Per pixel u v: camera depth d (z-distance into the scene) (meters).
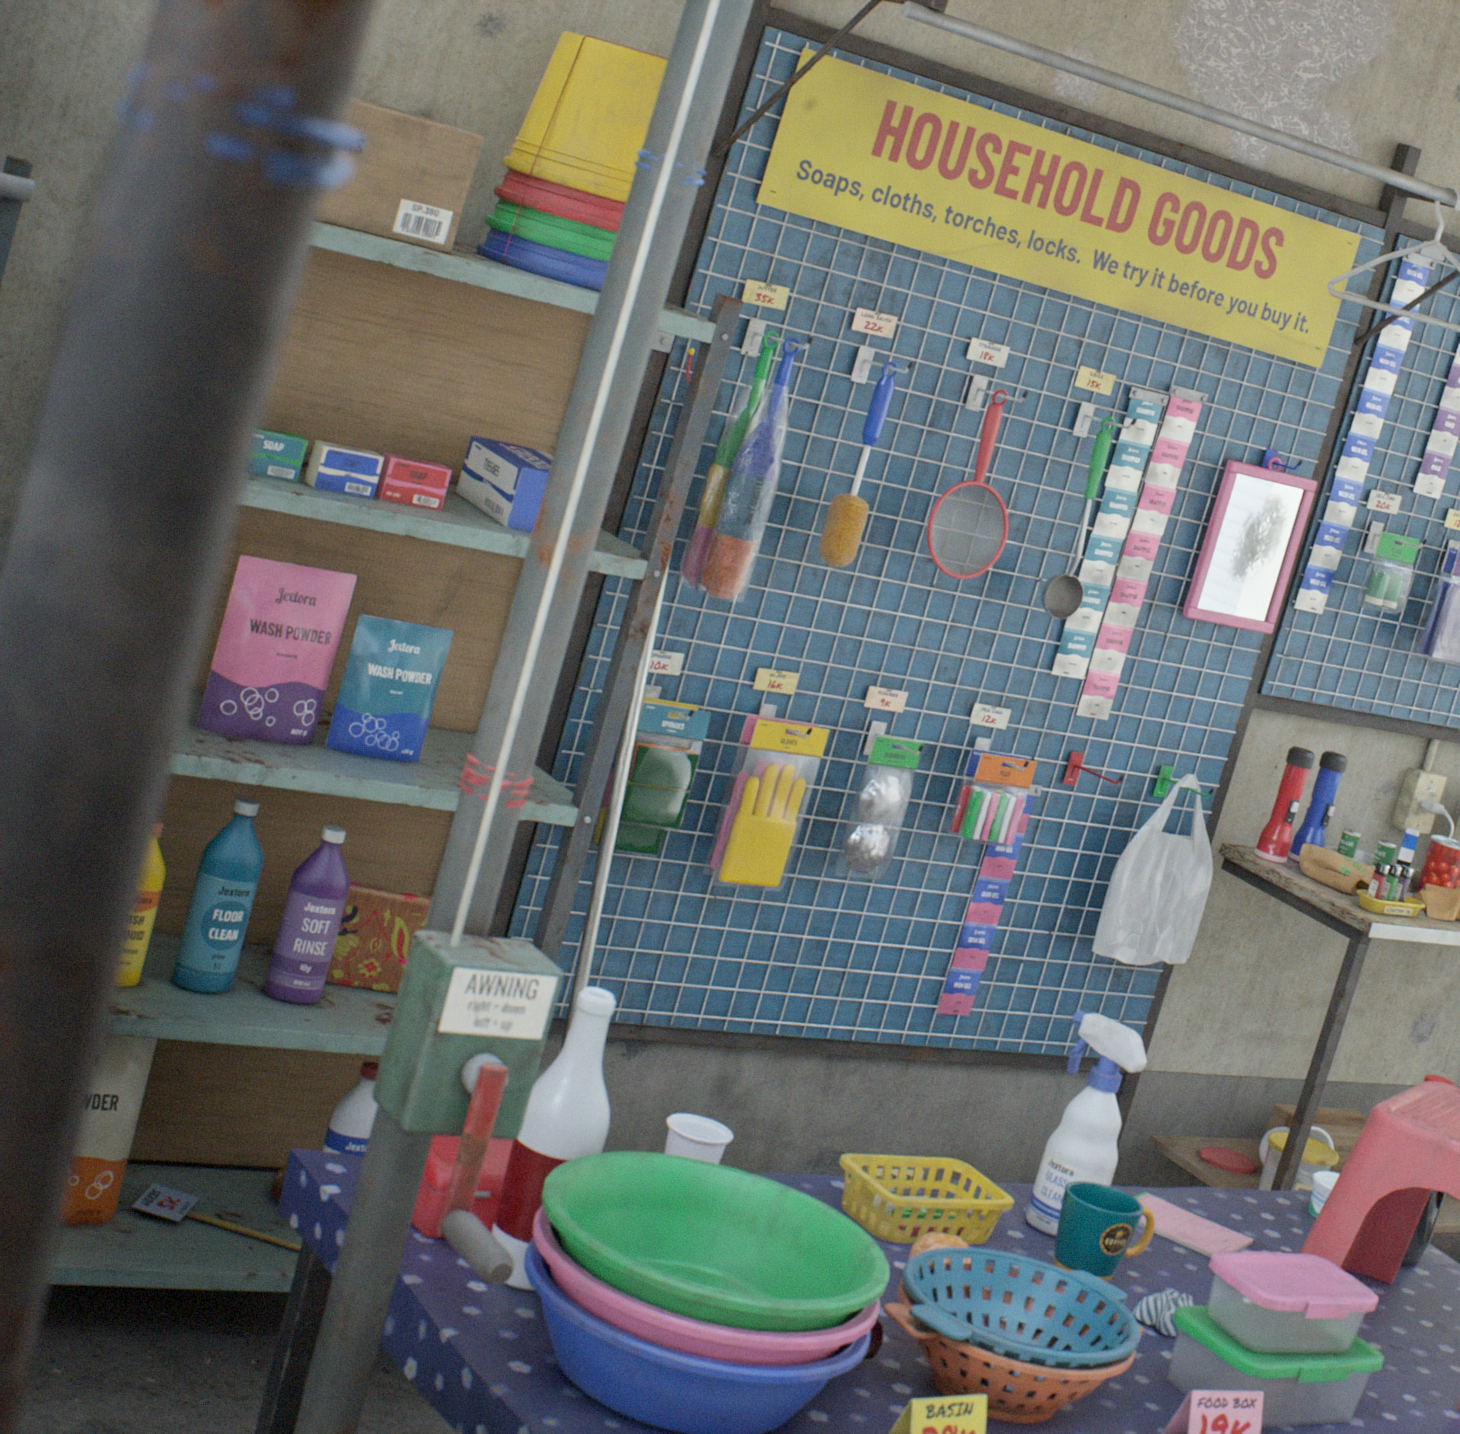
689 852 4.350
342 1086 4.102
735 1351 2.277
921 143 4.310
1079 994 4.890
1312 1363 2.699
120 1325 3.754
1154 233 4.613
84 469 0.583
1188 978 5.099
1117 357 4.637
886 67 4.256
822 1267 2.489
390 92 3.843
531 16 3.944
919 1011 4.688
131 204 0.581
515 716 2.039
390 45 3.828
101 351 0.582
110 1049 3.668
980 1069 4.855
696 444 3.844
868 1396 2.501
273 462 3.573
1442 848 5.006
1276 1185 4.743
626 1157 2.497
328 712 3.956
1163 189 4.604
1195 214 4.655
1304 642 5.023
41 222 3.589
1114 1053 3.081
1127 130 4.562
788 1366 2.298
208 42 0.578
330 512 3.546
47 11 3.534
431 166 3.592
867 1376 2.545
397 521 3.605
